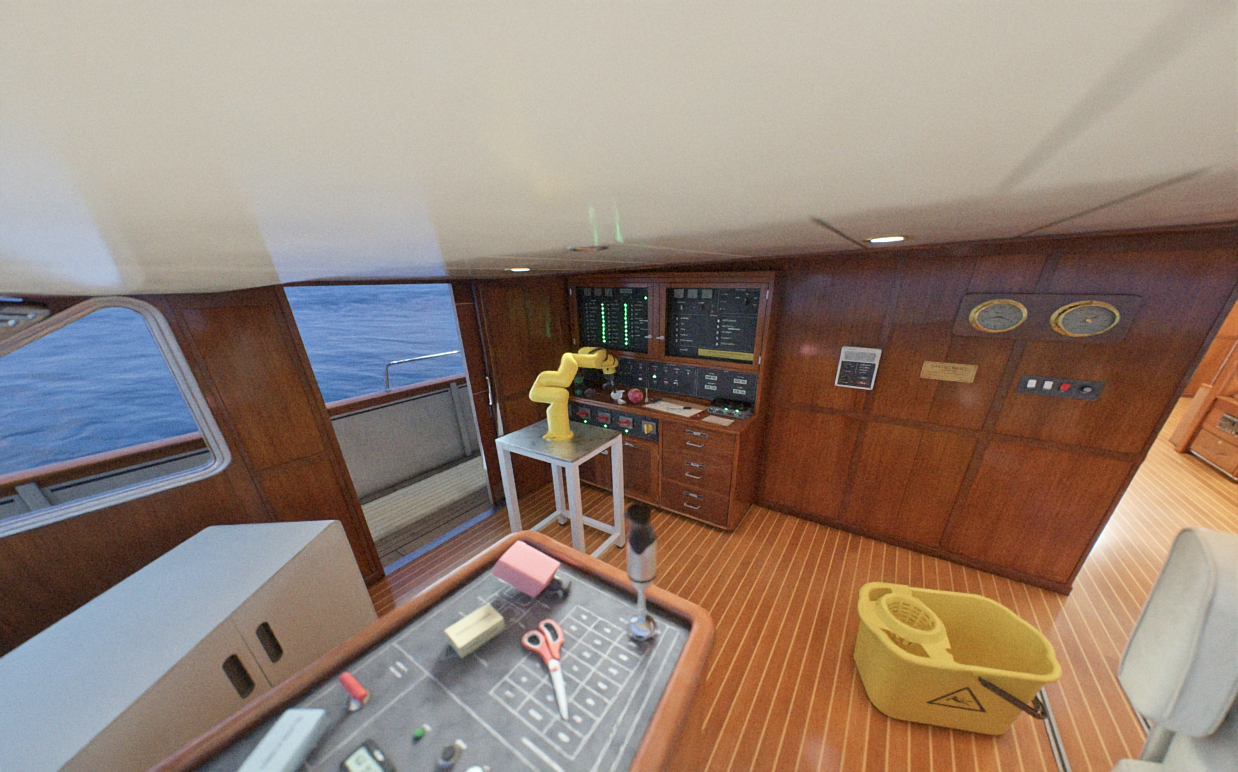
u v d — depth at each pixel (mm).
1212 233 1285
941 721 1287
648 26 78
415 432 2930
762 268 2066
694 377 2369
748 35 82
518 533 1138
